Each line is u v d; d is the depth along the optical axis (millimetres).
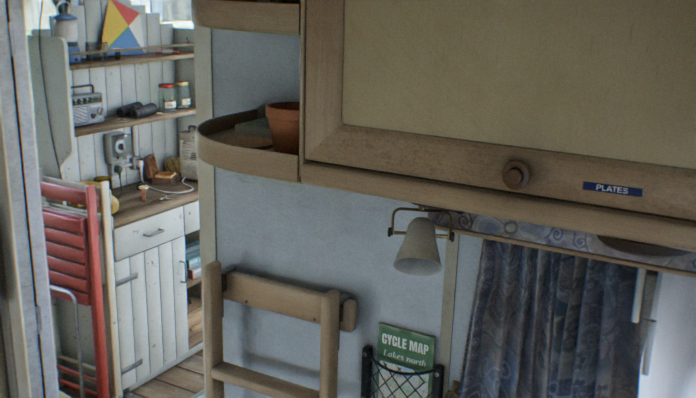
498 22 917
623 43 856
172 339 3636
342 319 1430
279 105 1235
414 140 1000
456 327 1379
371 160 1036
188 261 3776
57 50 3078
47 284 2071
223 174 1553
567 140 911
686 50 827
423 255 1052
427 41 966
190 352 3852
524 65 915
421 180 1014
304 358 1566
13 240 1924
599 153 897
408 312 1420
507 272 1155
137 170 3801
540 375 1226
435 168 993
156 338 3534
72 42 3157
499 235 1101
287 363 1591
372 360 1443
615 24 855
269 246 1540
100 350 3200
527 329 1214
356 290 1464
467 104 960
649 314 1178
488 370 1231
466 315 1364
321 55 1034
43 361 2109
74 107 3280
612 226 898
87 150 3501
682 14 821
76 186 3185
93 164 3545
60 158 3221
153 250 3419
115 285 3242
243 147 1137
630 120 872
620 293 1143
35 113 3229
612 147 888
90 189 3009
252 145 1245
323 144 1066
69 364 3523
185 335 3717
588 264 1092
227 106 1507
